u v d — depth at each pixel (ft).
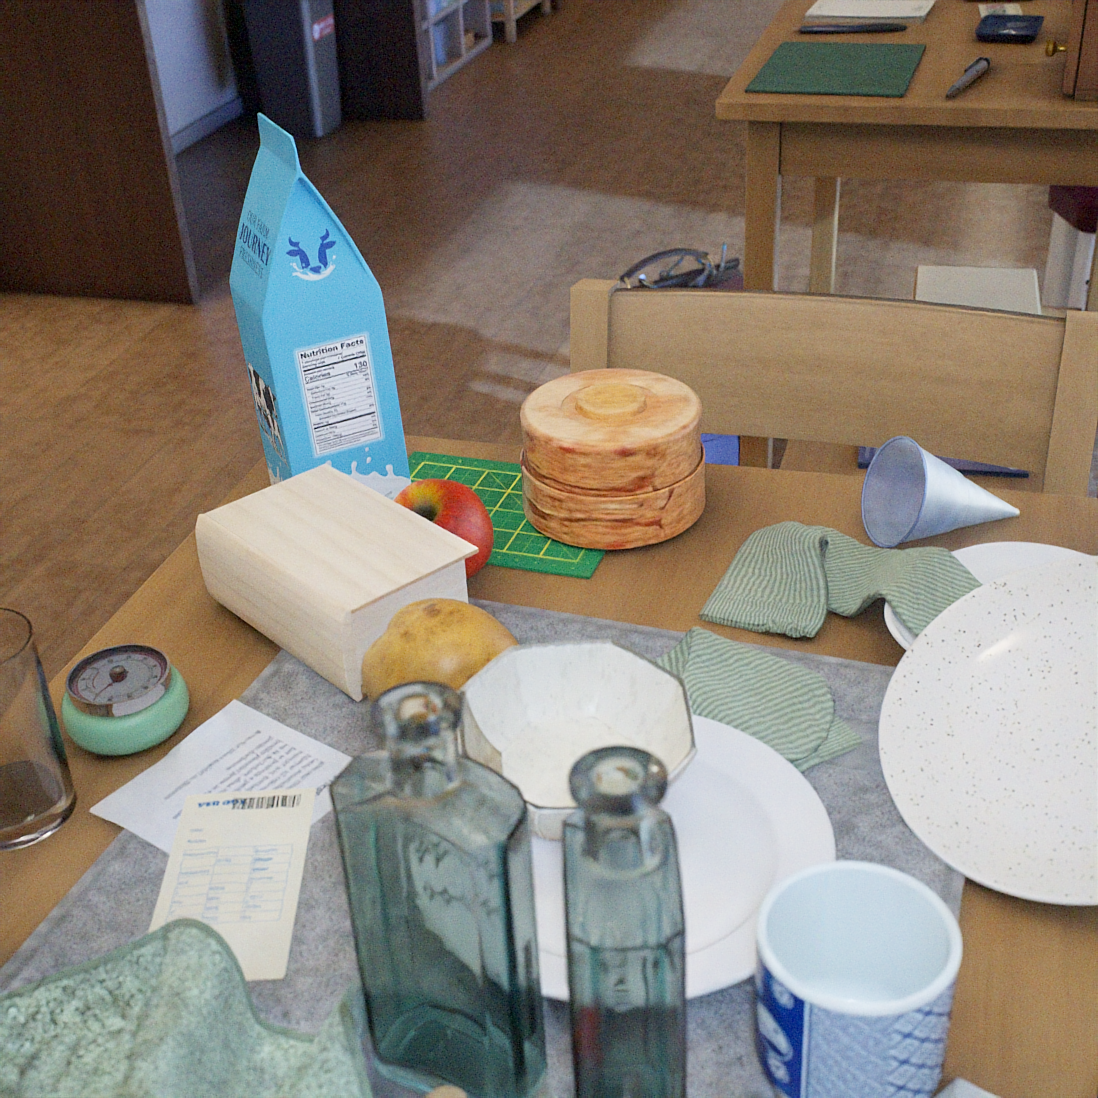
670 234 11.695
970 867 2.293
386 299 10.820
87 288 11.094
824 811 2.322
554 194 12.684
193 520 8.170
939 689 2.554
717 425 3.867
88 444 9.033
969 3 6.326
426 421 9.077
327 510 2.970
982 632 2.588
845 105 5.126
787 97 5.224
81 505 8.379
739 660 2.705
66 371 9.988
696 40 17.190
